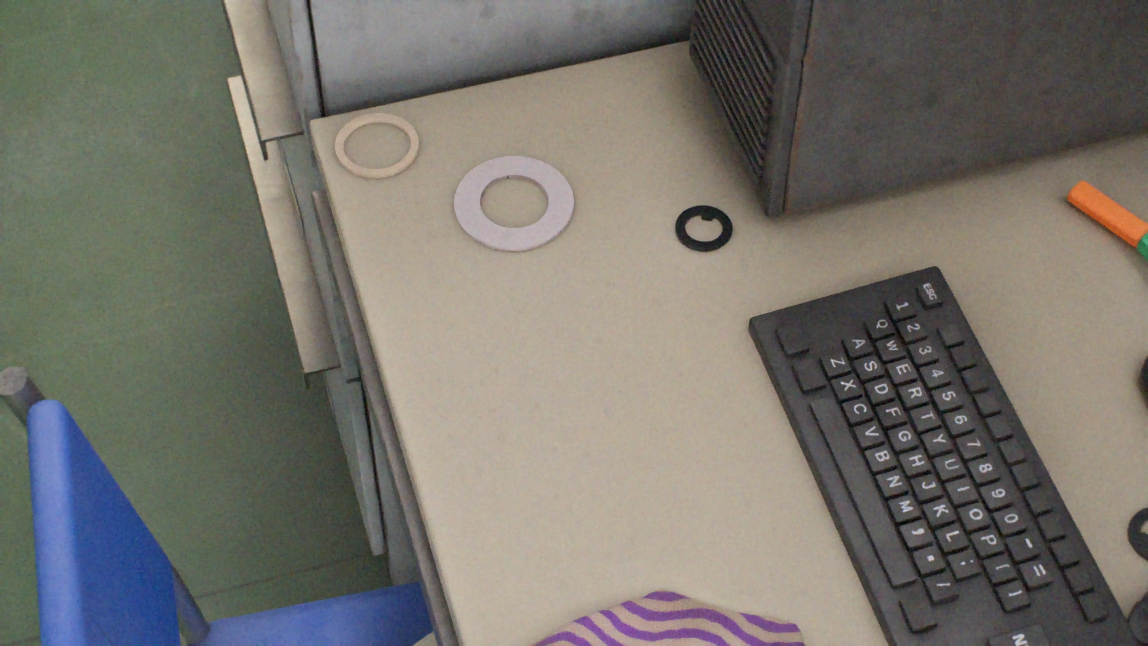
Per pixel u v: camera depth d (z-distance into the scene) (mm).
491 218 1324
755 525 1174
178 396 2132
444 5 1362
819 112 1236
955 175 1351
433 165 1354
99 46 2468
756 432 1216
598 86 1402
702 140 1370
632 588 1147
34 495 1106
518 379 1240
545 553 1161
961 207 1333
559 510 1180
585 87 1402
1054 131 1329
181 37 2479
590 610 1138
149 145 2363
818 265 1300
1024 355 1255
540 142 1368
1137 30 1268
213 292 2222
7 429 2103
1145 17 1259
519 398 1231
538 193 1338
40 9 2510
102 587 1118
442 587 1174
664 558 1160
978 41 1228
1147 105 1337
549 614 1136
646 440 1212
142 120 2389
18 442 2093
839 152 1275
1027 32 1235
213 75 2437
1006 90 1276
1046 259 1305
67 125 2383
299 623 1435
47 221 2287
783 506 1183
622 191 1340
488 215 1326
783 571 1155
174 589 1364
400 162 1350
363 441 1761
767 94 1232
